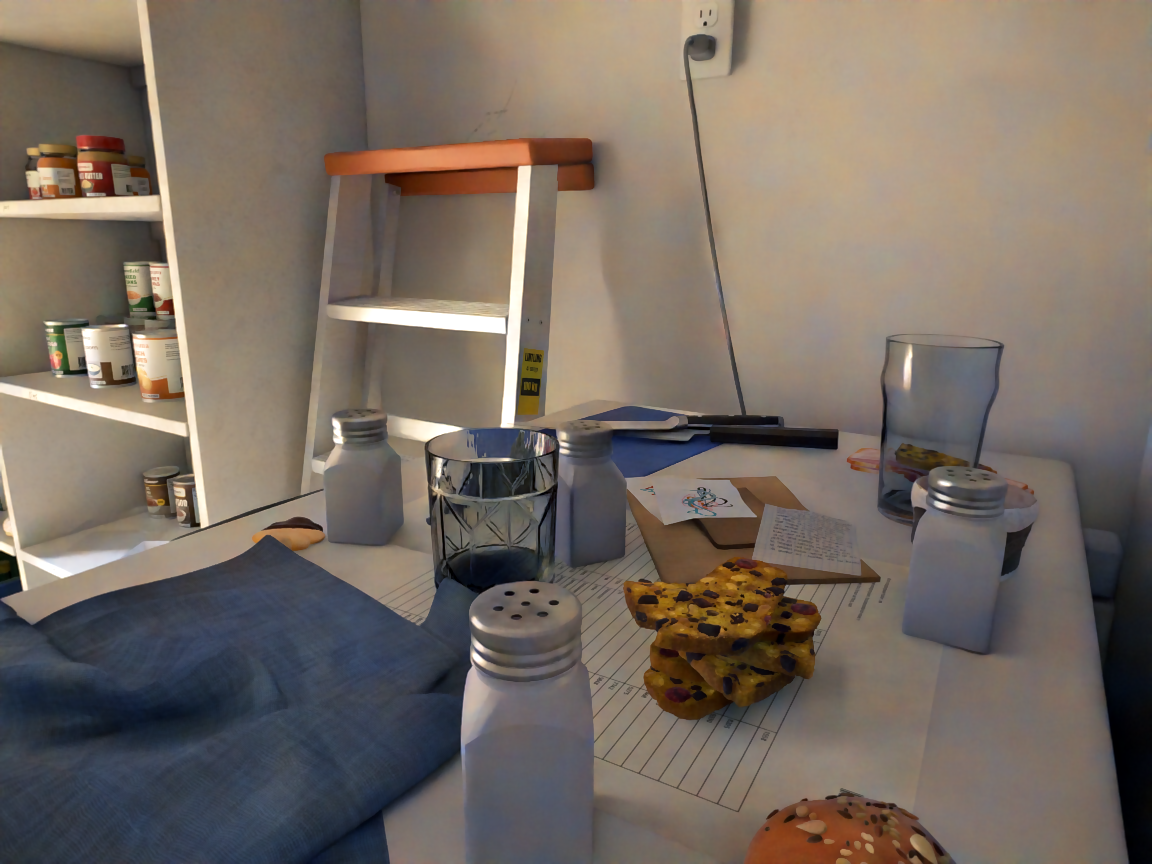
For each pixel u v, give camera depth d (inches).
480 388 51.28
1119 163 30.91
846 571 20.01
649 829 11.34
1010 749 13.25
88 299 62.85
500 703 9.84
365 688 14.48
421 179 48.34
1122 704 28.61
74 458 63.61
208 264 43.22
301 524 22.22
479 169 45.86
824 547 21.46
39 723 13.26
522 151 38.17
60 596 18.51
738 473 29.09
